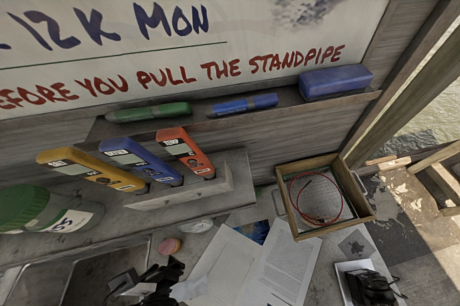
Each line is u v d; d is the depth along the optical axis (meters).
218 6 0.157
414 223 1.423
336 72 0.229
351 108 0.368
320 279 0.491
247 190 0.331
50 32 0.145
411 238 1.359
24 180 0.308
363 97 0.244
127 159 0.188
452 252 1.301
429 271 1.234
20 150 0.249
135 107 0.224
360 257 0.521
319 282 0.487
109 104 0.212
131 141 0.180
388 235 1.373
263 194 0.639
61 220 0.246
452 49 0.411
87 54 0.164
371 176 1.676
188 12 0.156
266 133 0.370
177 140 0.182
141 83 0.202
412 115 0.596
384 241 1.348
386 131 0.670
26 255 0.271
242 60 0.208
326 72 0.229
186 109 0.214
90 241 0.282
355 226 0.572
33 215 0.214
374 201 1.531
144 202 0.271
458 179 1.376
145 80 0.200
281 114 0.232
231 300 0.464
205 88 0.229
